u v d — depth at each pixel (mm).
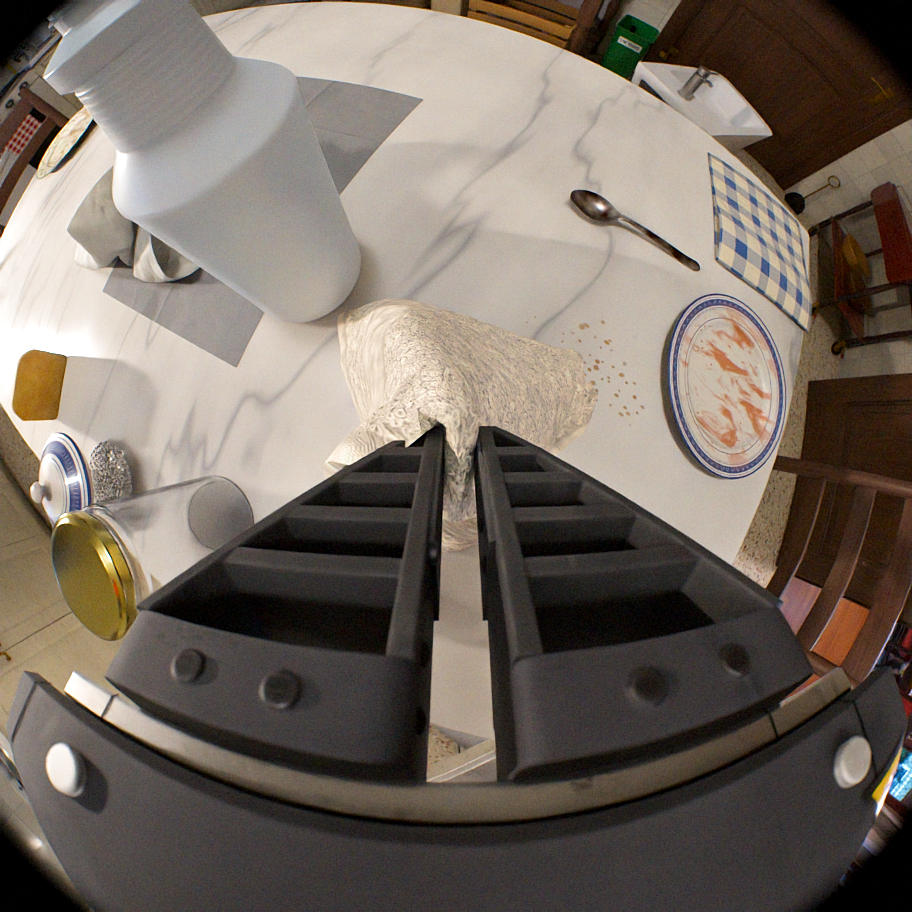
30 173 345
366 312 212
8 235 190
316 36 212
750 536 1106
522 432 142
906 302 605
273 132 79
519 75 230
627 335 252
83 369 227
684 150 243
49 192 196
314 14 206
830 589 352
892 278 494
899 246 417
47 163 179
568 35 664
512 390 144
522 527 58
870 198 560
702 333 248
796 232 251
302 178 111
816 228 1050
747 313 242
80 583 101
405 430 87
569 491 70
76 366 226
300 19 205
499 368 154
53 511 154
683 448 260
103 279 222
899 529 247
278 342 239
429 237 240
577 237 245
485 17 693
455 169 237
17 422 221
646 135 241
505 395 135
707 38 511
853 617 1245
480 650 261
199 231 97
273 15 200
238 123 69
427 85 228
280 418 243
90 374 228
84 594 102
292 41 210
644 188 245
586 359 251
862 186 554
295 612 52
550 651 56
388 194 236
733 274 254
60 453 158
